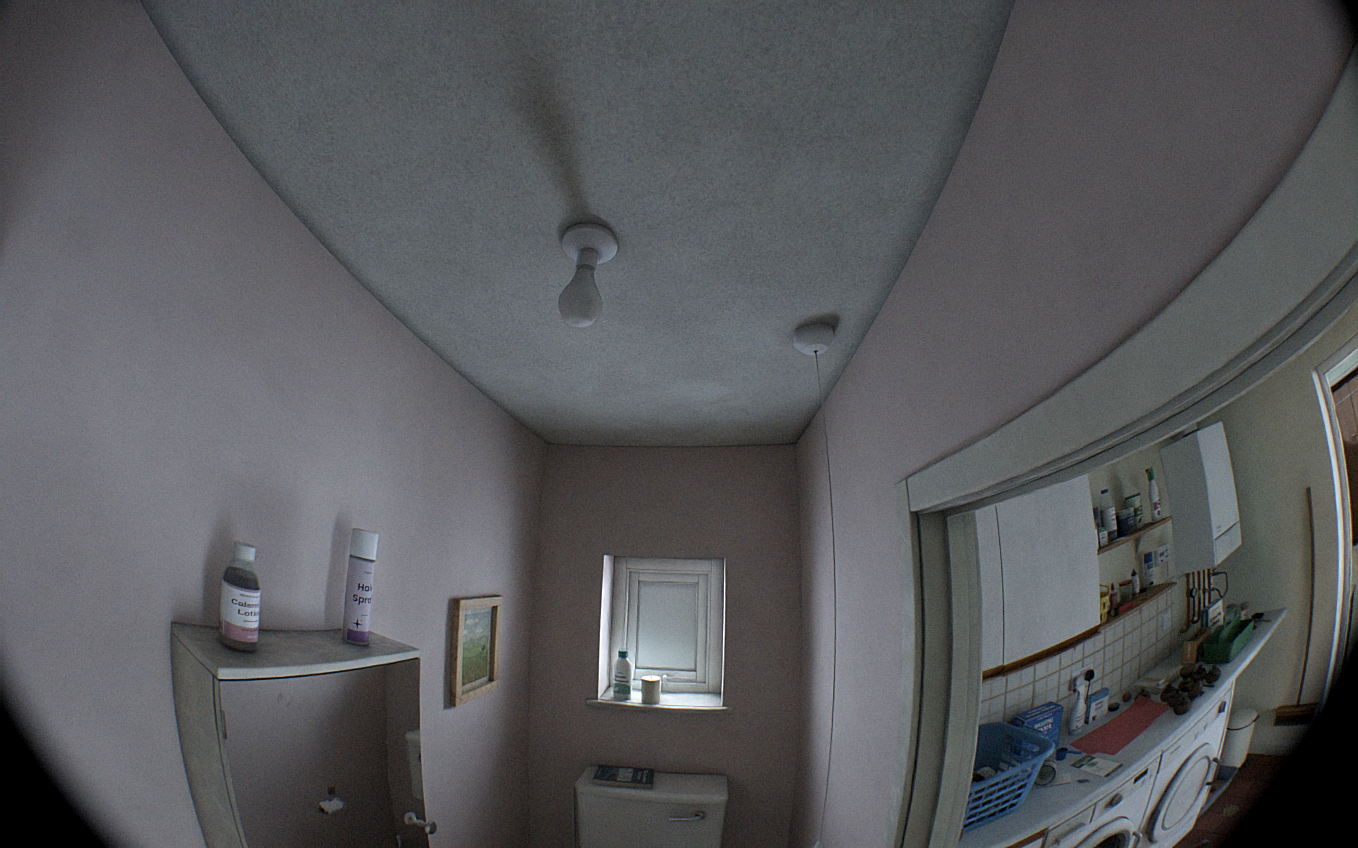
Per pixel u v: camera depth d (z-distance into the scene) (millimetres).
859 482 861
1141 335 178
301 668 319
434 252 648
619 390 1145
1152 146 150
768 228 590
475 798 699
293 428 537
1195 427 1055
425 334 904
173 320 320
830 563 1029
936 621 476
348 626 495
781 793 932
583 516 1564
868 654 662
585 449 1697
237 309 435
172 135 278
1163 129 135
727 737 1088
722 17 334
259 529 427
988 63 321
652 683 1220
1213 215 108
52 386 124
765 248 628
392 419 809
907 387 642
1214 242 110
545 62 377
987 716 914
